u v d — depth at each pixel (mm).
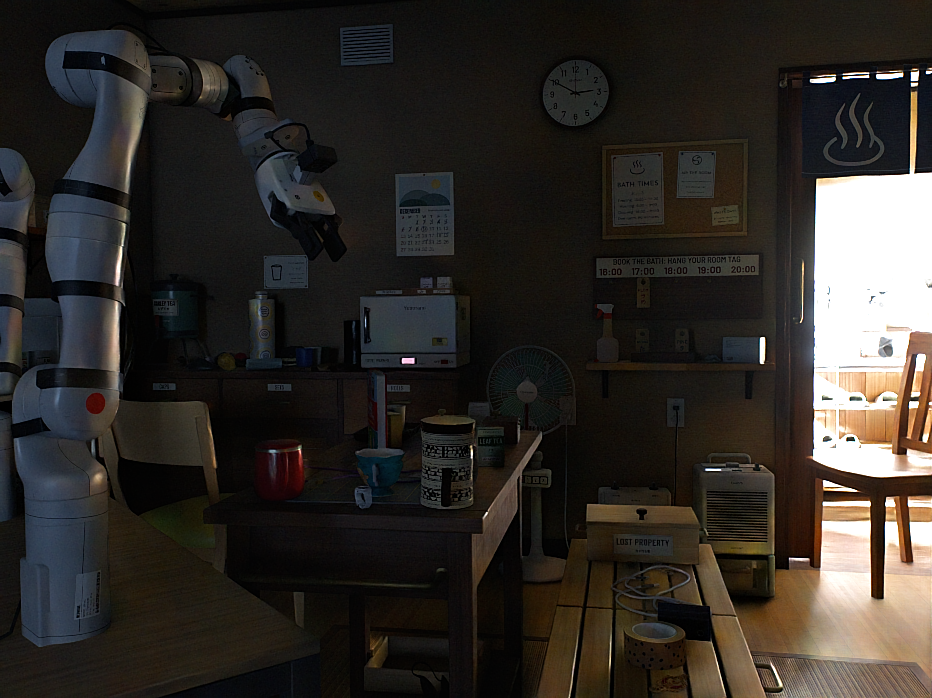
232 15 3840
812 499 3507
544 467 3672
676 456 3475
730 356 3392
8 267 1674
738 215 3469
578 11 3560
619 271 3560
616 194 3554
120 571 1297
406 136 3719
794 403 3601
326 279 3816
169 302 3685
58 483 1012
